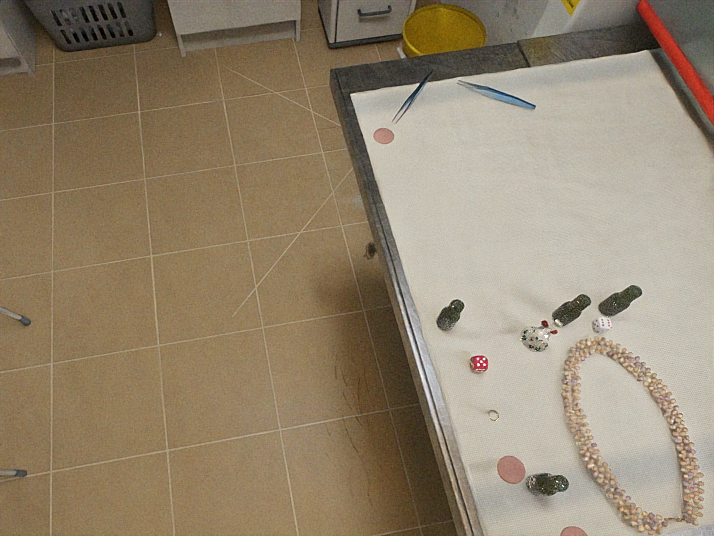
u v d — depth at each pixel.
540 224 0.599
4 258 1.546
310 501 1.263
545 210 0.606
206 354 1.419
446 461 0.495
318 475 1.287
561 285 0.566
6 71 1.835
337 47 1.895
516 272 0.574
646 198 0.611
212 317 1.463
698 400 0.513
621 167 0.630
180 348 1.426
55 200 1.630
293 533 1.234
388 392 1.372
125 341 1.436
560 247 0.585
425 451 1.309
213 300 1.485
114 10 1.831
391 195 0.617
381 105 0.675
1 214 1.610
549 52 0.713
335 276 1.513
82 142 1.724
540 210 0.606
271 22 1.794
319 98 1.795
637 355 0.532
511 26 1.539
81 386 1.385
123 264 1.535
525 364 0.530
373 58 1.871
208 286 1.503
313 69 1.852
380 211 0.611
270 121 1.755
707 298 0.559
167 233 1.577
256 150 1.705
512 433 0.503
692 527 0.466
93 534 1.237
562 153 0.640
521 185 0.621
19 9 1.811
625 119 0.660
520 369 0.529
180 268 1.528
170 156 1.697
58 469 1.299
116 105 1.789
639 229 0.595
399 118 0.658
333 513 1.251
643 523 0.468
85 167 1.682
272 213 1.604
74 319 1.464
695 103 0.670
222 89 1.817
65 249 1.557
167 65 1.865
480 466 0.491
